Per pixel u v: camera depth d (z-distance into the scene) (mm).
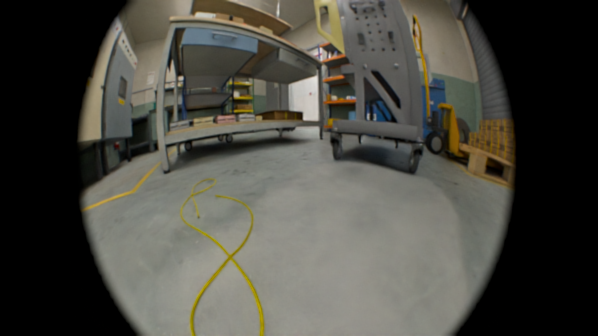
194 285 78
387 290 76
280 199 282
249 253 145
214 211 224
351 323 57
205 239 151
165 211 183
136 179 302
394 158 586
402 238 136
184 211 203
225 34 465
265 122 887
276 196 295
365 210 223
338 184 343
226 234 172
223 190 314
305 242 167
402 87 322
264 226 199
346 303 79
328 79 2208
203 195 279
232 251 143
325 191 311
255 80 3943
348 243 157
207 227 177
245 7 825
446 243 79
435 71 962
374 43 336
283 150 831
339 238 168
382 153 707
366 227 180
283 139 1469
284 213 234
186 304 51
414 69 265
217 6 654
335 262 131
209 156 747
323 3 387
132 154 1330
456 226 88
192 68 617
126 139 687
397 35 259
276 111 1087
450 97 866
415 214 173
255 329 55
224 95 1321
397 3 181
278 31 1420
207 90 2831
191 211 209
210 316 53
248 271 118
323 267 126
